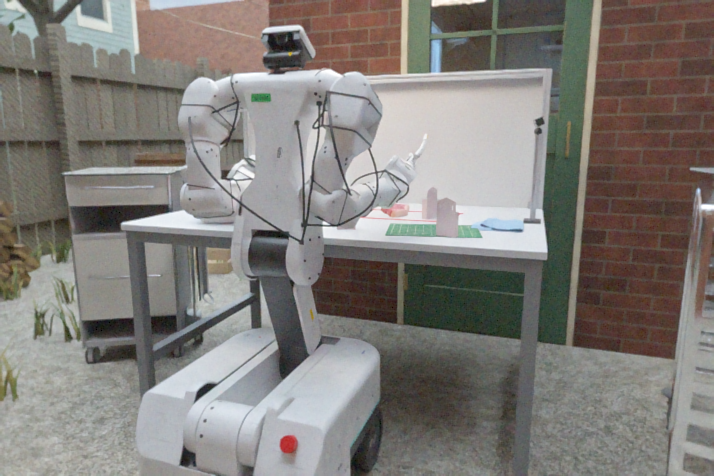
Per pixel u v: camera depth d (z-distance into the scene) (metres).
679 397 1.117
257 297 2.691
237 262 1.389
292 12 2.727
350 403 1.305
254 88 1.369
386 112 2.337
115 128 4.894
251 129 2.575
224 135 1.470
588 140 2.343
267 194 1.373
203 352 2.472
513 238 1.551
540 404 1.989
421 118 2.290
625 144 2.294
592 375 2.229
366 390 1.427
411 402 1.999
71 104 4.258
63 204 4.413
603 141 2.322
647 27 2.186
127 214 2.601
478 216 1.977
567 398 2.034
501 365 2.321
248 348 1.585
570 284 2.489
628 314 2.416
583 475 1.573
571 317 2.509
